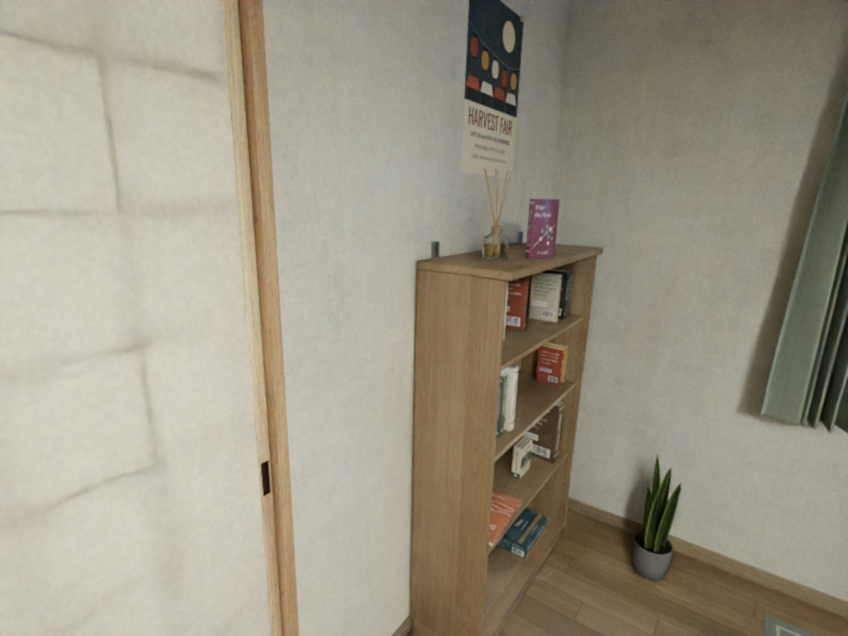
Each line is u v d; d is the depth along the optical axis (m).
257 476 1.024
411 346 1.385
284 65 0.885
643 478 2.099
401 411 1.400
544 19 1.728
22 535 0.688
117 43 0.681
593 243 2.019
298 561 1.146
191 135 0.788
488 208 1.625
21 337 0.648
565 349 1.901
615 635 1.663
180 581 0.913
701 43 1.669
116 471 0.781
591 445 2.208
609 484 2.196
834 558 1.749
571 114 1.965
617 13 1.798
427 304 1.322
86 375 0.720
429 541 1.507
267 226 0.908
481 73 1.442
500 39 1.499
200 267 0.839
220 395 0.916
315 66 0.943
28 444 0.675
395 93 1.146
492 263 1.289
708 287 1.807
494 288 1.191
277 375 0.989
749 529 1.894
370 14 1.038
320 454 1.146
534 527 1.974
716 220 1.749
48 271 0.660
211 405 0.904
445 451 1.393
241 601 1.047
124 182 0.718
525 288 1.595
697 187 1.762
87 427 0.734
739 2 1.588
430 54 1.229
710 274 1.795
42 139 0.630
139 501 0.821
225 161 0.844
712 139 1.707
